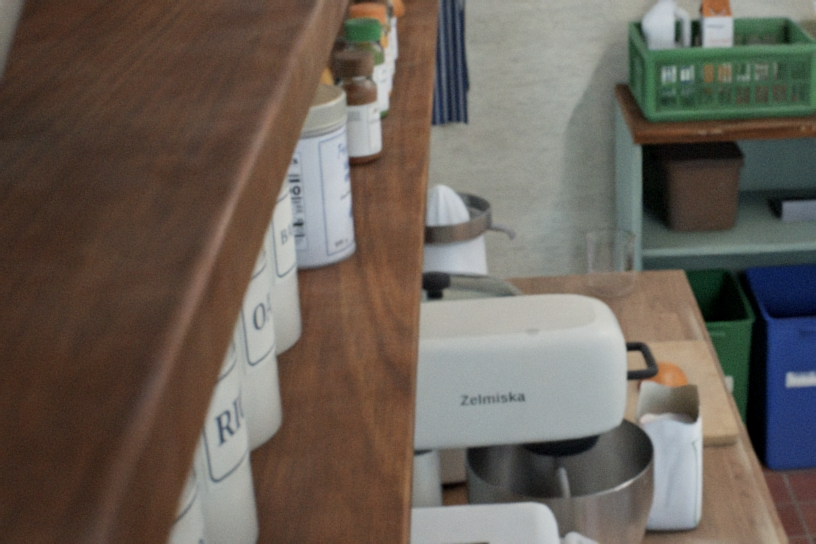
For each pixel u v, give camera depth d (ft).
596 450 5.444
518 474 5.423
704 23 11.538
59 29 1.445
